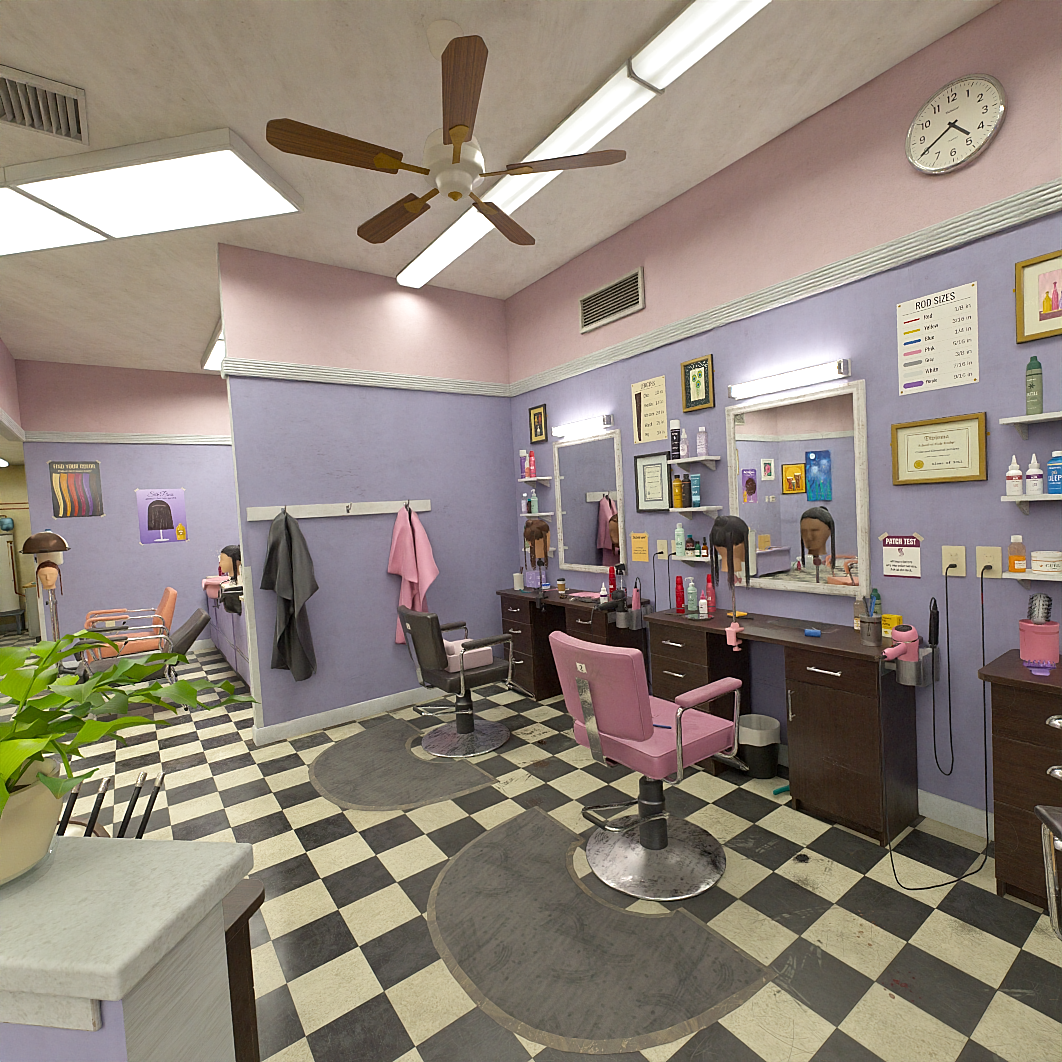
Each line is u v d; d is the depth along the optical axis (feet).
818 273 8.966
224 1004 1.936
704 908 6.713
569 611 12.654
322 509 13.103
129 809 3.029
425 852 8.129
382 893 7.304
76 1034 1.589
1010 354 7.178
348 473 13.519
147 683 17.758
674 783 6.681
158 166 8.853
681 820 8.455
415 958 6.210
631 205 11.356
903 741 7.987
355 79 7.662
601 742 7.045
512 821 8.736
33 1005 1.578
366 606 13.786
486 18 6.825
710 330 10.717
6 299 14.157
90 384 20.159
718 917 6.557
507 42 7.195
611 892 7.078
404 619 11.386
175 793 10.356
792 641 8.301
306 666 12.411
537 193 10.722
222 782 10.687
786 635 8.661
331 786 10.206
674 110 8.638
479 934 6.458
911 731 8.149
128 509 20.819
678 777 6.626
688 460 10.743
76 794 2.863
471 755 11.157
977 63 7.233
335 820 9.123
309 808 9.547
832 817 8.306
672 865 7.355
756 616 10.108
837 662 7.901
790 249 9.364
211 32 6.800
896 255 8.044
